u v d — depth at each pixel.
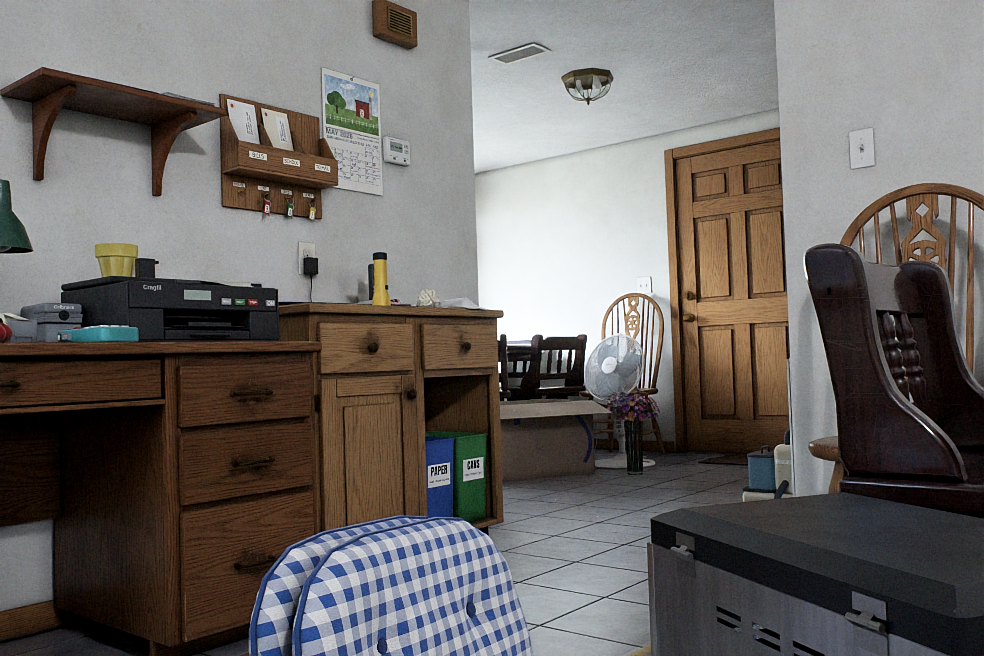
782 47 2.770
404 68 3.450
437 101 3.590
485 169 6.999
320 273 3.072
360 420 2.648
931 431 1.259
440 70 3.614
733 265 5.709
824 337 1.364
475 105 5.343
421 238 3.477
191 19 2.725
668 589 1.075
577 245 6.493
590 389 5.367
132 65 2.565
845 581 0.783
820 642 0.813
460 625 0.880
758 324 5.612
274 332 2.341
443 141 3.607
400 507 2.769
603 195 6.350
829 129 2.674
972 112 2.423
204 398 2.002
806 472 2.710
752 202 5.629
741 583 0.930
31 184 2.327
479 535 0.967
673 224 5.968
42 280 2.337
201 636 1.967
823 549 0.854
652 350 5.951
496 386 3.185
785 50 2.764
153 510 1.978
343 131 3.179
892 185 2.556
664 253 6.028
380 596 0.795
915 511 1.032
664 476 4.809
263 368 2.131
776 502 1.124
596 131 5.961
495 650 0.918
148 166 2.589
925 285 1.663
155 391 1.934
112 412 2.104
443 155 3.602
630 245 6.202
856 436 1.325
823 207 2.683
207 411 2.007
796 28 2.742
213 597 1.995
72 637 2.223
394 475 2.746
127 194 2.534
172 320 2.474
